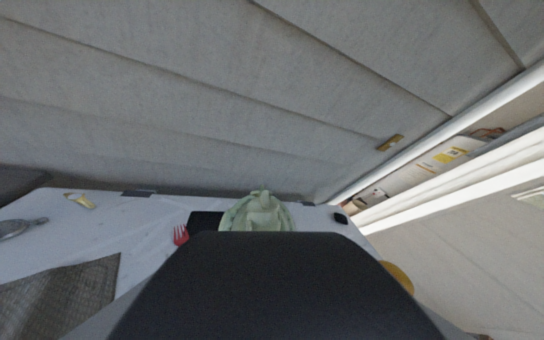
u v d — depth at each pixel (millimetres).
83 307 183
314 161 504
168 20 203
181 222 319
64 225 250
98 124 308
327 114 353
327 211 523
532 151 719
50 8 181
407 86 321
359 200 1881
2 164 350
